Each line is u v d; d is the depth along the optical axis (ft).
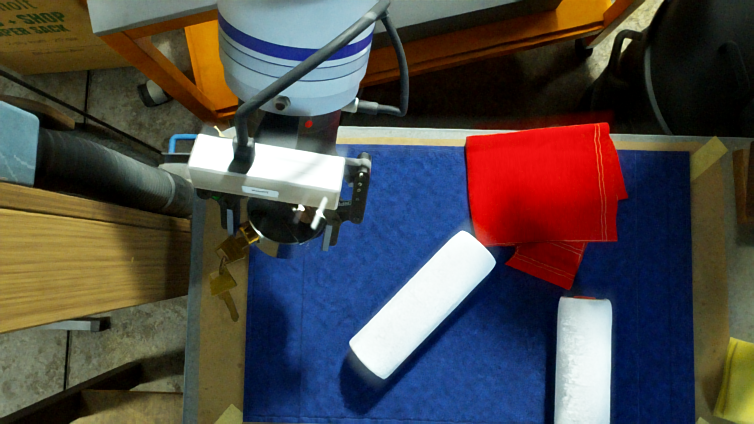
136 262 1.861
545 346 2.014
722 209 2.077
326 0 0.927
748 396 1.966
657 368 2.008
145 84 4.990
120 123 5.157
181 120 5.161
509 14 4.406
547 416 1.991
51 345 4.963
